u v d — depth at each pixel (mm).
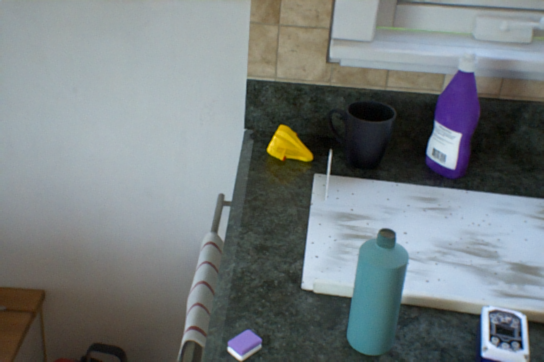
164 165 1571
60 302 1769
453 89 1322
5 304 1702
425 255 1171
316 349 998
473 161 1443
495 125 1458
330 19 1395
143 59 1456
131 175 1587
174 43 1436
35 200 1632
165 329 1793
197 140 1537
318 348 1000
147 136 1539
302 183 1339
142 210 1630
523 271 1155
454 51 1380
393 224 1236
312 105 1459
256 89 1449
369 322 967
